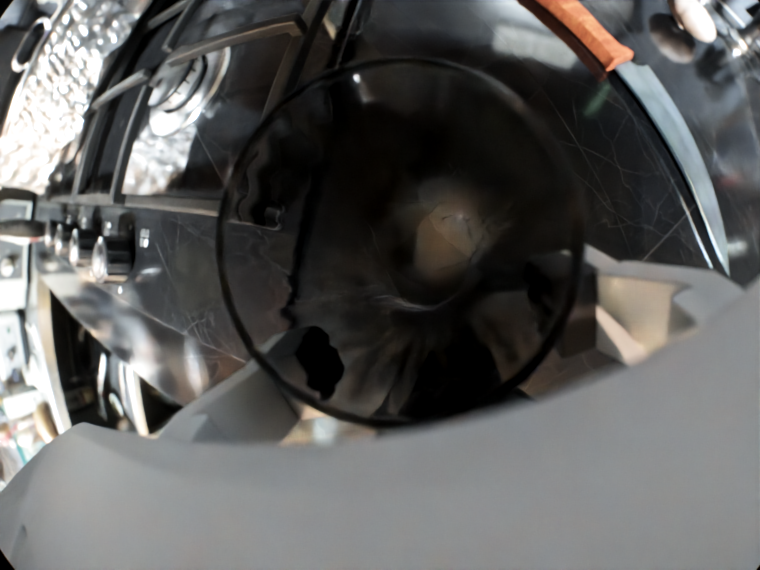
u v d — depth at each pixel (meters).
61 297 0.246
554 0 0.101
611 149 0.117
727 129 0.085
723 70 0.070
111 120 0.191
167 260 0.168
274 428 0.060
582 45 0.113
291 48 0.114
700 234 0.105
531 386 0.134
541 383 0.133
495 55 0.127
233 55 0.152
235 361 0.168
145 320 0.188
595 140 0.119
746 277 0.092
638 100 0.109
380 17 0.138
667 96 0.096
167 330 0.181
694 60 0.084
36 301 0.328
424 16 0.132
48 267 0.266
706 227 0.103
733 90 0.071
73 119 0.137
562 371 0.130
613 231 0.121
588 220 0.124
